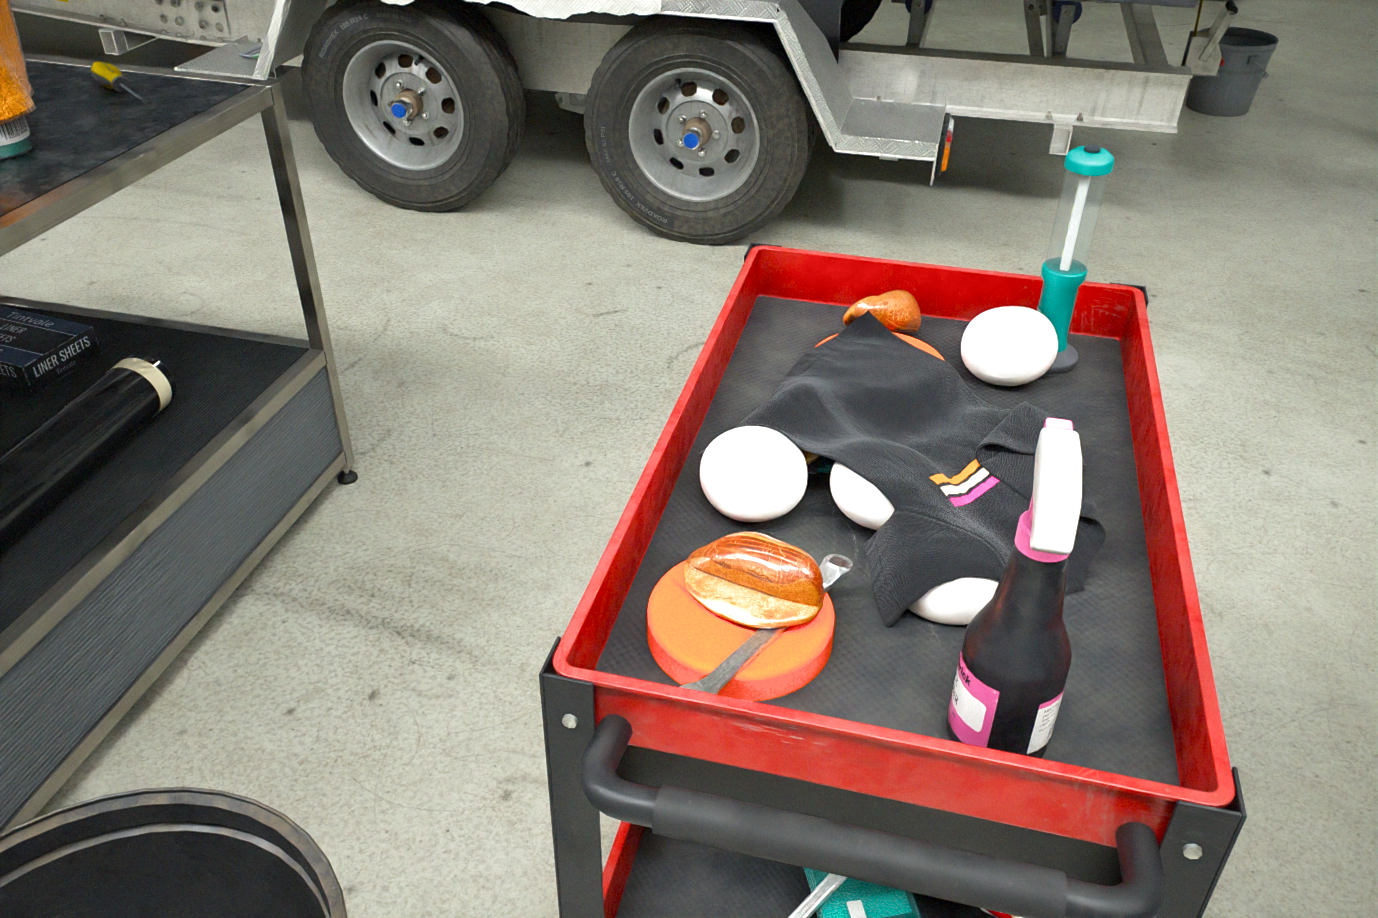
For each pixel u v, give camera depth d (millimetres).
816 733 768
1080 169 1141
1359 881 1622
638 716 803
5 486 1654
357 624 2013
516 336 2883
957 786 763
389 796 1711
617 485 2364
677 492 1070
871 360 1215
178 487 1808
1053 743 827
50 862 1108
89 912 1158
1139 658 899
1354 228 3498
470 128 3307
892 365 1207
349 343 2840
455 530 2234
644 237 3394
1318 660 1977
